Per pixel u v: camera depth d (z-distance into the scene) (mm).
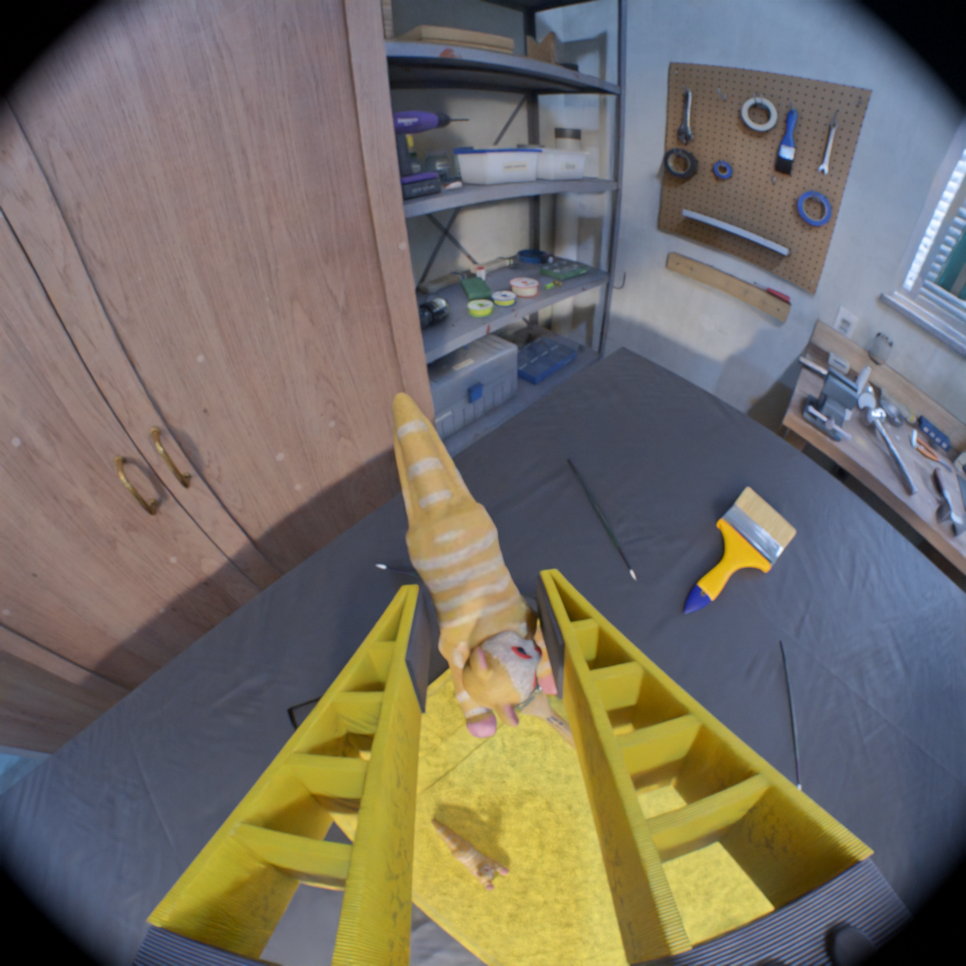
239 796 277
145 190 233
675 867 214
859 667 307
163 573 525
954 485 511
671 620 408
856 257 650
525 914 202
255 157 305
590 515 513
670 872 211
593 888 215
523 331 1686
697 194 949
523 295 1109
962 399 533
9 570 268
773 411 1241
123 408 356
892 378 730
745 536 448
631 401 665
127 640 500
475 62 538
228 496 570
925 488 520
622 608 425
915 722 226
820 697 301
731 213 903
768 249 884
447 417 1194
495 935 186
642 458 575
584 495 535
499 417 1302
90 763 250
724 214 926
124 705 322
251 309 440
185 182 264
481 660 69
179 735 313
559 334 1660
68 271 211
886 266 580
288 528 708
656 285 1352
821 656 335
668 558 462
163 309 343
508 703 70
